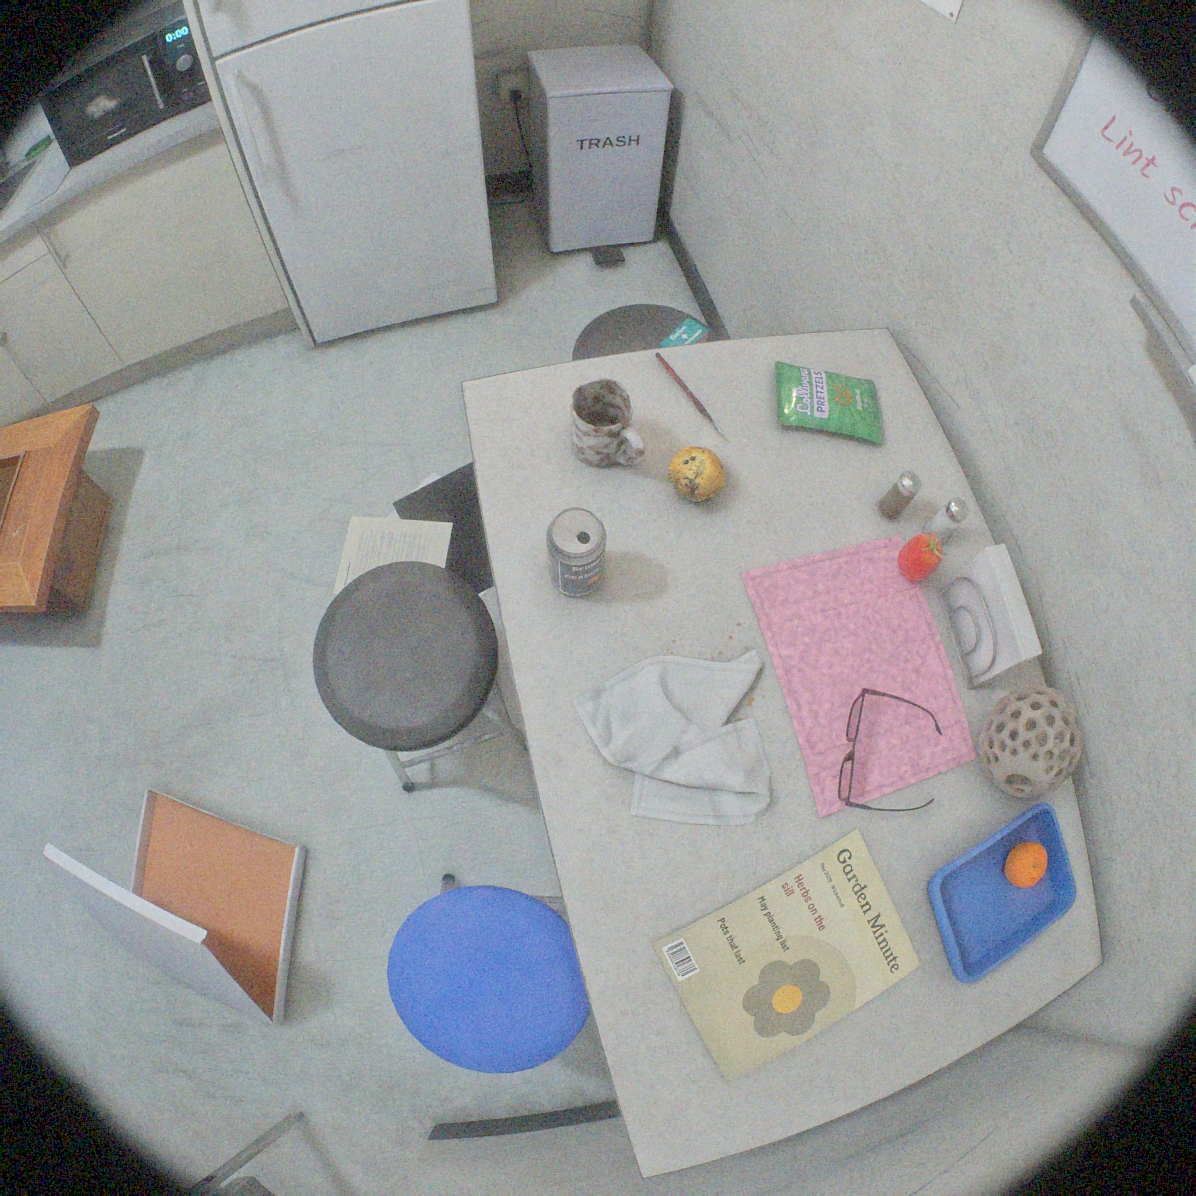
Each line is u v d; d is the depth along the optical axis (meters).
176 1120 1.000
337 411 1.808
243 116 1.030
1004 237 0.693
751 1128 0.573
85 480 1.527
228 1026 1.155
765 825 0.726
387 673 1.063
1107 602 0.672
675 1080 0.603
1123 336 0.545
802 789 0.743
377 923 1.304
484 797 1.431
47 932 1.162
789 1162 0.698
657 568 0.844
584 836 0.718
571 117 1.550
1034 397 0.742
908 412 0.959
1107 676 0.683
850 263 1.111
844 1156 0.659
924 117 0.741
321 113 1.153
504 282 2.015
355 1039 1.184
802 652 0.803
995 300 0.761
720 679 0.785
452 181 1.465
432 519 1.681
